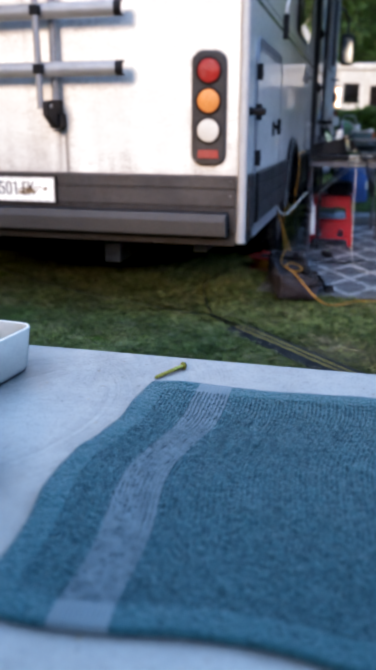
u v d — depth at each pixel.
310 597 0.314
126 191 2.897
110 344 2.709
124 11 2.681
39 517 0.378
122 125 2.829
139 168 2.868
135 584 0.325
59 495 0.399
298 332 2.916
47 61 2.826
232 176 2.766
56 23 2.766
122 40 2.719
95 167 2.918
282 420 0.508
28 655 0.285
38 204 3.021
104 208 2.941
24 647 0.289
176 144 2.795
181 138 2.782
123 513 0.383
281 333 2.897
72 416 0.524
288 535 0.361
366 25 30.761
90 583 0.324
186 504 0.394
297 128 4.856
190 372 0.619
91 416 0.524
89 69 2.674
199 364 0.640
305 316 3.150
